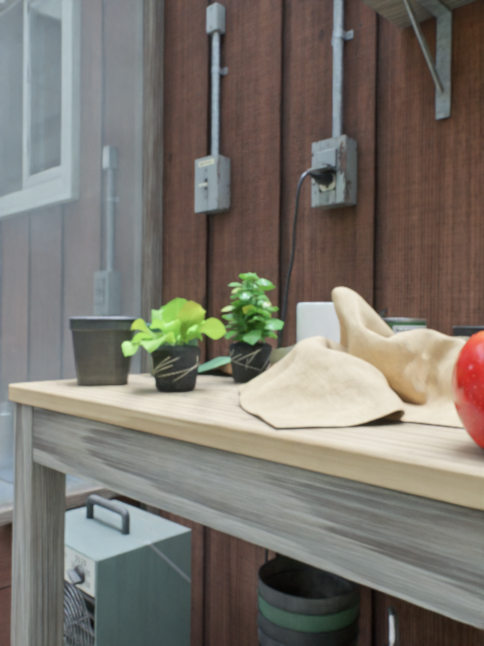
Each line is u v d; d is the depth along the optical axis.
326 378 0.485
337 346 0.609
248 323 0.708
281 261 1.207
